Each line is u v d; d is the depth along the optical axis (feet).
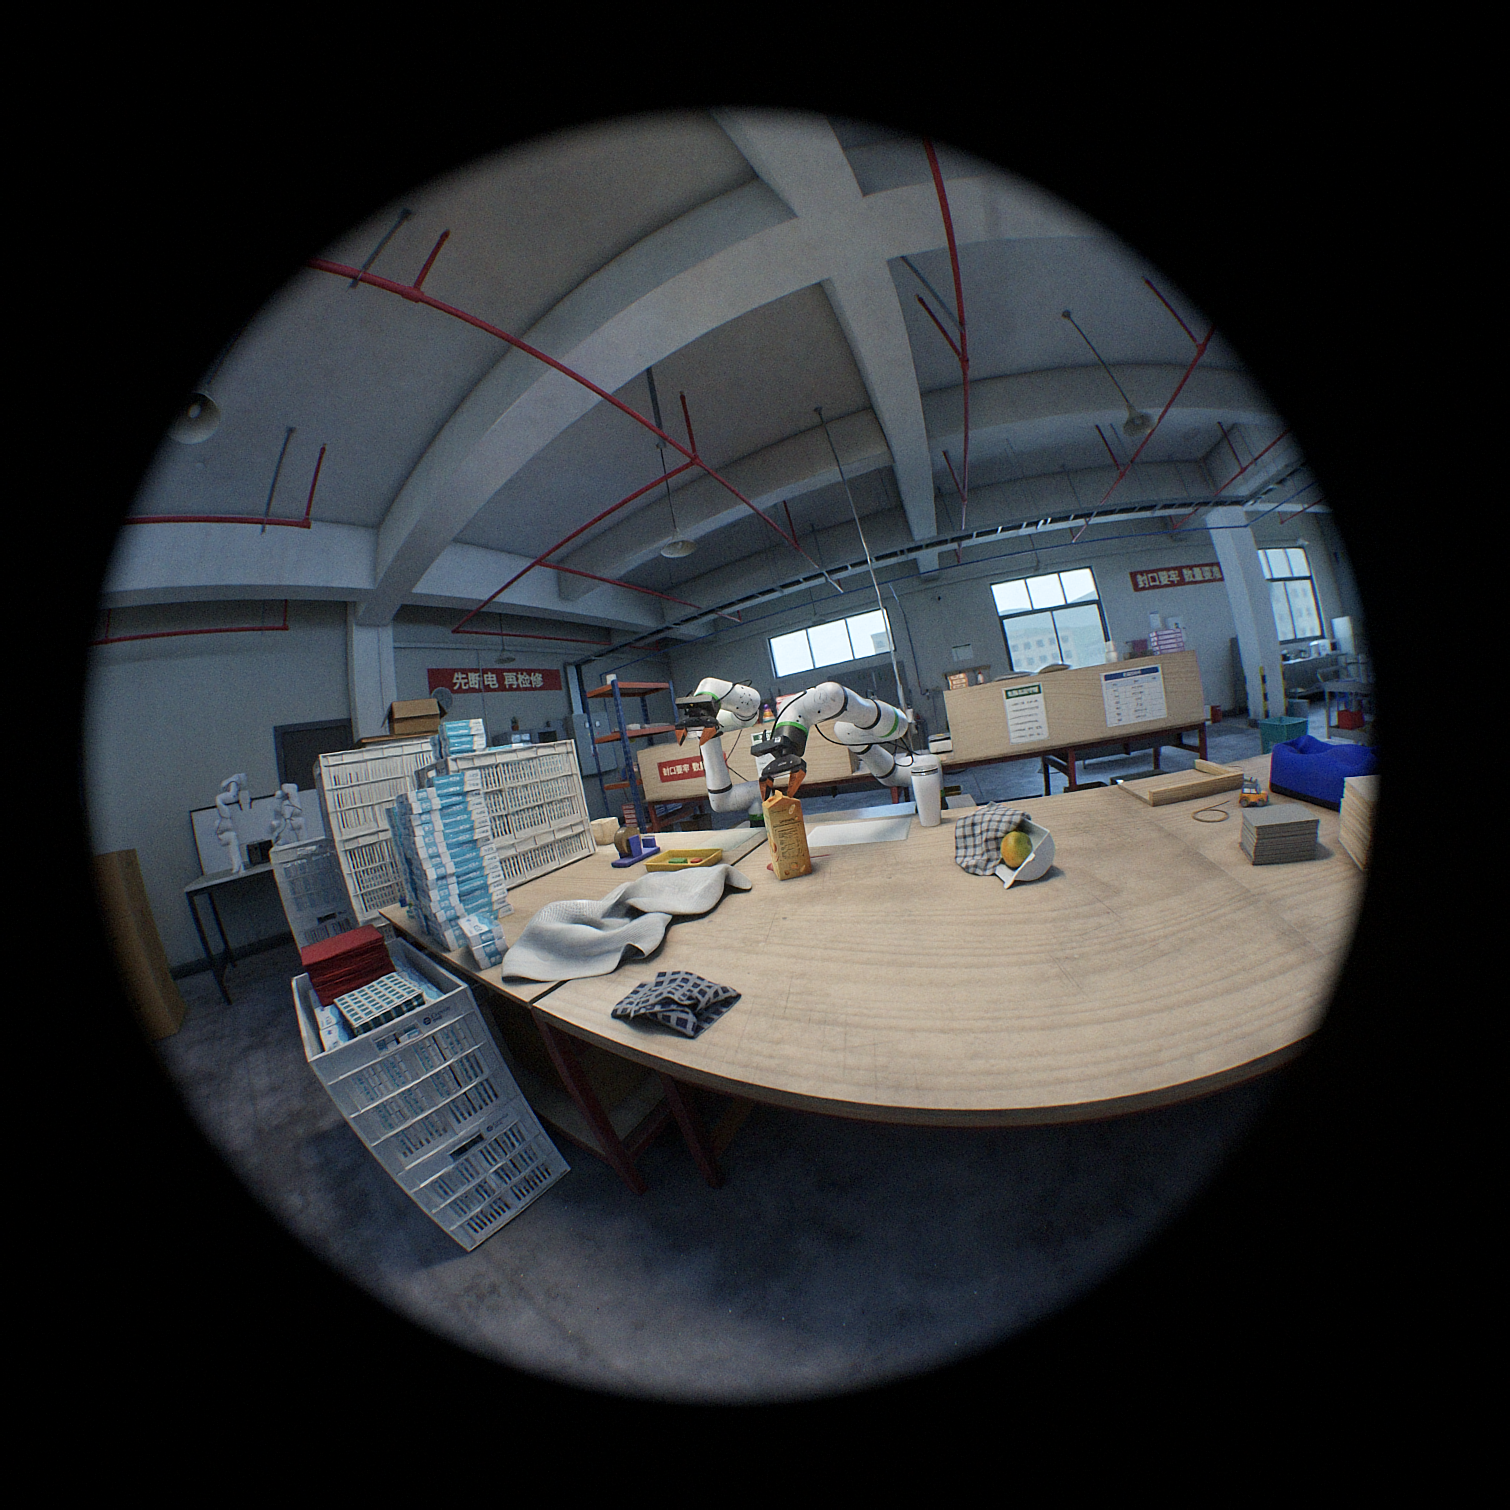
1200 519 9.570
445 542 8.625
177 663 5.196
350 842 4.026
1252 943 0.724
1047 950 1.505
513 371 5.106
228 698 7.094
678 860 4.320
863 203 1.980
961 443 8.689
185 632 4.641
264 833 7.704
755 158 1.513
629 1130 2.585
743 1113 2.849
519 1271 1.285
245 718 7.688
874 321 4.358
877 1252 1.428
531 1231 1.734
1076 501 11.786
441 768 4.210
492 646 17.269
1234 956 0.753
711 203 2.725
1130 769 10.723
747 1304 1.161
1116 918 1.467
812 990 1.815
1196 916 1.116
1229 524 7.532
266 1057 2.897
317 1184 1.303
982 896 2.258
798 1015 1.642
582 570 15.250
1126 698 5.276
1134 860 1.884
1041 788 12.082
